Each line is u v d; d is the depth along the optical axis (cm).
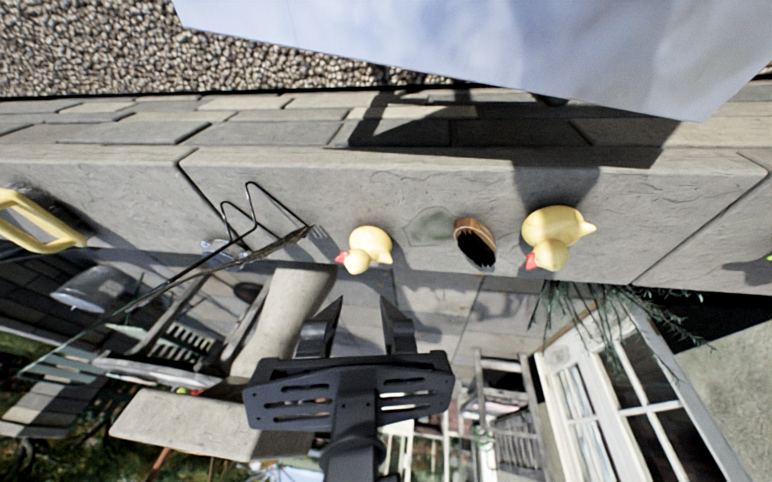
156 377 143.8
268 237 46.8
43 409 193.4
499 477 307.7
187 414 51.0
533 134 42.2
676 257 36.9
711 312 87.8
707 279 39.7
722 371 83.8
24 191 42.6
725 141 36.3
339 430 13.7
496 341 218.7
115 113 64.1
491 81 19.9
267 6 18.2
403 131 45.4
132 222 48.8
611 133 40.2
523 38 17.7
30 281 187.1
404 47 19.0
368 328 235.9
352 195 35.8
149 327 264.5
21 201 42.0
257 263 166.4
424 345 253.3
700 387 90.2
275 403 16.9
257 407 15.5
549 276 44.6
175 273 196.9
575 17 16.5
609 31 16.8
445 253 43.4
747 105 45.3
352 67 62.3
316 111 56.9
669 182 28.0
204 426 49.4
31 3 60.8
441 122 47.6
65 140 52.2
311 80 65.9
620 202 30.9
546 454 180.6
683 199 29.4
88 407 223.7
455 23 17.5
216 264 49.6
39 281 190.9
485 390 212.5
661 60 17.6
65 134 56.0
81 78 73.7
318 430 17.2
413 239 41.7
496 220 35.9
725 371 83.0
